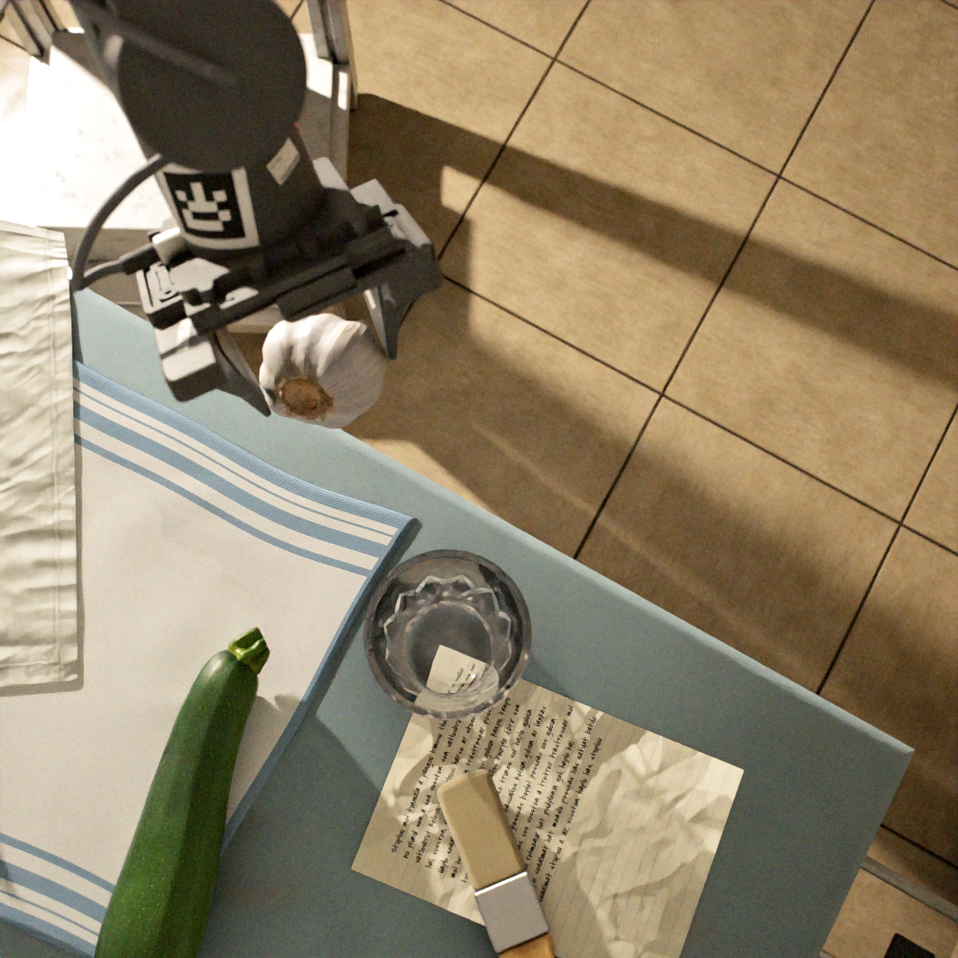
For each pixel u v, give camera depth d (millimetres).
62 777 710
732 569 1623
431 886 702
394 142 1729
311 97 1578
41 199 1439
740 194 1723
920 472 1652
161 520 739
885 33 1773
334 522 740
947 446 1659
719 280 1698
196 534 738
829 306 1694
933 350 1684
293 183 486
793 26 1772
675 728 721
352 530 739
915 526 1638
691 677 727
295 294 479
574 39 1763
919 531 1637
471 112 1740
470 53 1757
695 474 1647
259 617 729
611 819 710
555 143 1733
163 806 668
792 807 714
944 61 1766
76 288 499
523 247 1703
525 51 1758
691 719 722
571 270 1698
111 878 700
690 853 707
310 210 495
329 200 505
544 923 684
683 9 1775
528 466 1645
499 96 1745
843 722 724
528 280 1694
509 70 1753
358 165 1722
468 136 1733
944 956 1536
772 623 1611
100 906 697
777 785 716
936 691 1598
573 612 733
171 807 667
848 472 1650
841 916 1543
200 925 662
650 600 1614
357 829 708
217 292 480
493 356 1673
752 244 1709
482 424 1655
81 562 733
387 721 719
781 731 722
